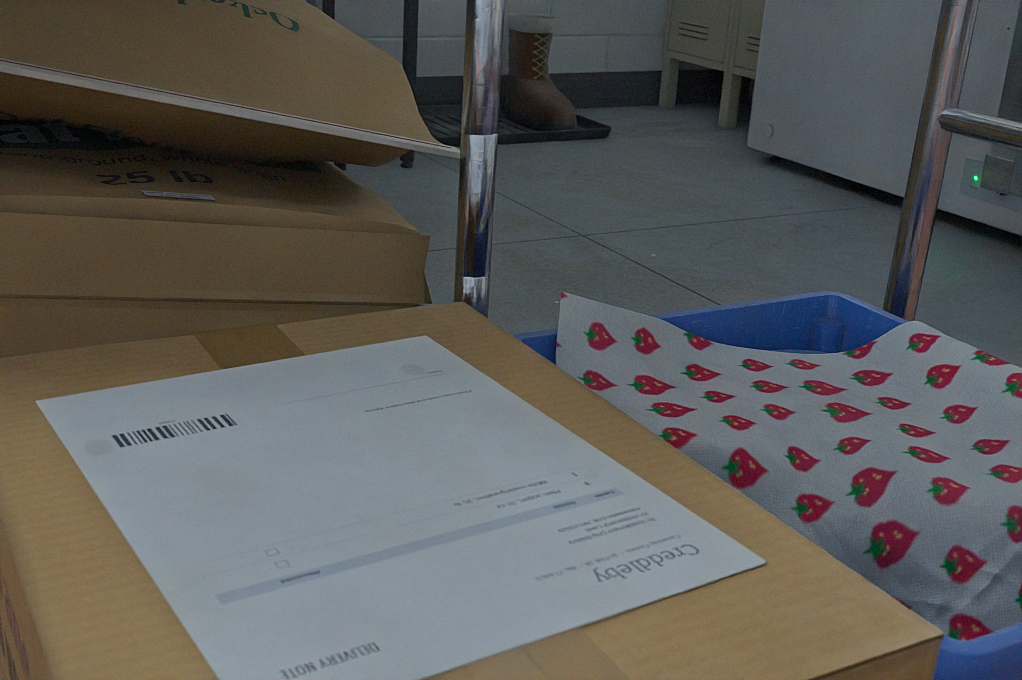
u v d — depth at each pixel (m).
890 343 0.843
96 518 0.490
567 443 0.578
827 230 2.394
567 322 0.797
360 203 0.912
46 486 0.512
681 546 0.494
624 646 0.430
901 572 0.687
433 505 0.514
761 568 0.484
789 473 0.727
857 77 2.630
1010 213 2.332
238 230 0.800
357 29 3.111
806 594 0.468
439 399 0.618
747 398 0.783
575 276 2.020
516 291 1.929
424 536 0.490
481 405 0.614
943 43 0.862
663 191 2.619
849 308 0.893
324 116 0.843
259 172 0.934
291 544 0.478
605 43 3.489
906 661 0.442
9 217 0.726
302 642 0.418
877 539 0.690
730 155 3.016
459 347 0.689
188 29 0.829
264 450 0.553
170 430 0.566
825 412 0.771
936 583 0.680
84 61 0.761
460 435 0.580
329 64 0.893
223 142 0.868
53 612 0.428
